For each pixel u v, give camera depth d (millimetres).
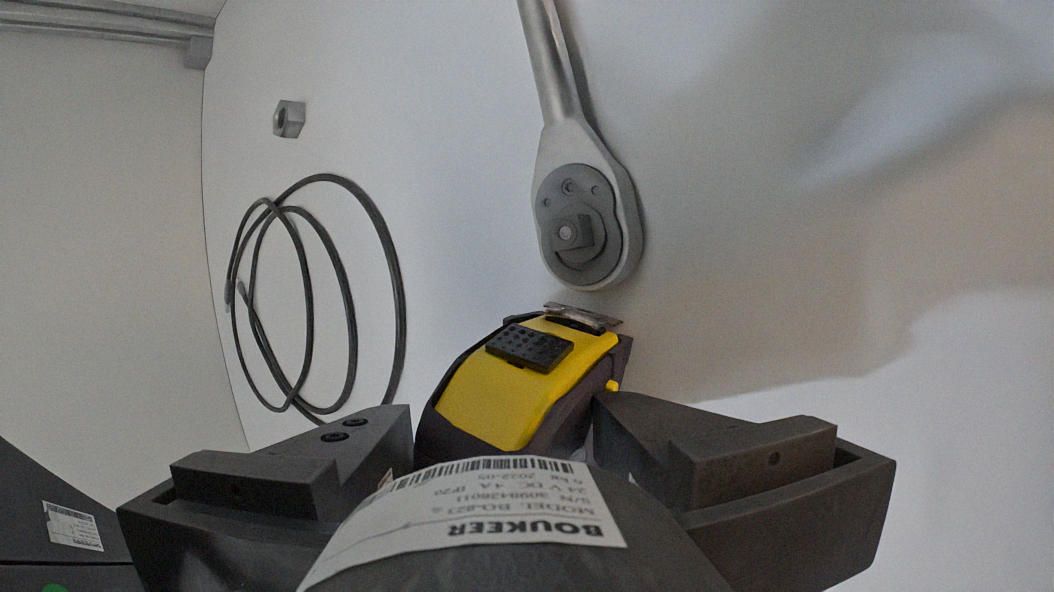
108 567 59
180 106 428
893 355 113
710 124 142
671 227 157
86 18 263
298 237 303
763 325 142
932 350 103
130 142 367
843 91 110
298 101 292
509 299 203
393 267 239
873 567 116
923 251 103
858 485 53
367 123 245
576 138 151
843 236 121
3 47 194
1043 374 73
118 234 357
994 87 73
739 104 134
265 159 332
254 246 362
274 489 60
